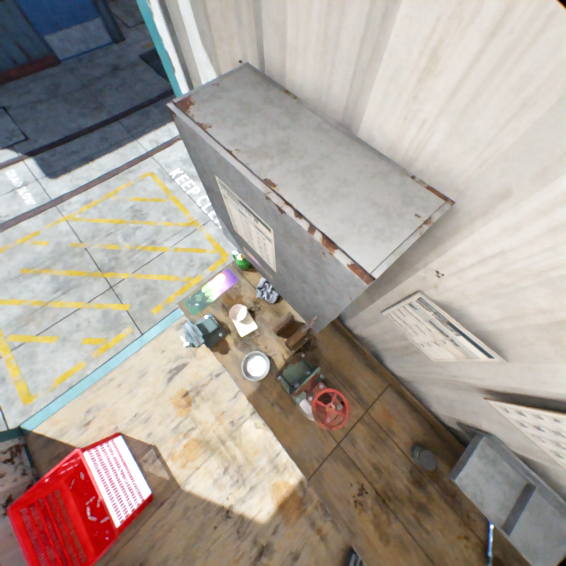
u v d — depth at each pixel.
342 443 1.037
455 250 0.413
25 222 2.613
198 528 1.618
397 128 0.355
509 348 0.484
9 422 1.882
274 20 0.404
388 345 0.990
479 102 0.296
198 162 0.541
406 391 1.034
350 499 0.964
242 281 1.344
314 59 0.414
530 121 0.276
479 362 0.553
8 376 2.010
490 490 0.740
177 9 0.635
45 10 3.350
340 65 0.394
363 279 0.310
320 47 0.398
